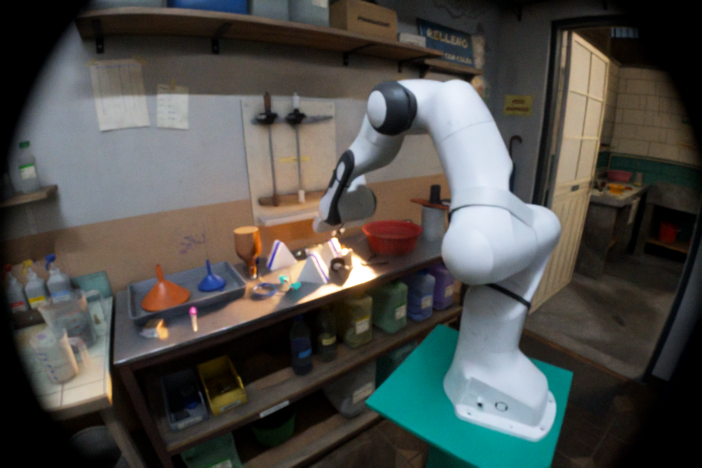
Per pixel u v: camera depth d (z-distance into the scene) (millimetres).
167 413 921
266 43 1151
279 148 1287
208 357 1281
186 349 832
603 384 1658
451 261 459
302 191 1346
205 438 939
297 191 1388
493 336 519
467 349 561
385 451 1374
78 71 831
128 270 1084
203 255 1237
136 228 1067
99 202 975
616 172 3595
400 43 1231
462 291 1632
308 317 1571
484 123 490
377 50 1306
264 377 1180
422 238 1582
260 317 939
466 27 1740
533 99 1871
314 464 1313
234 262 1322
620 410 1462
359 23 1122
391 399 608
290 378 1178
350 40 1147
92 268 1009
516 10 1801
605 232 2777
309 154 1373
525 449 485
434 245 1499
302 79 1276
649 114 3409
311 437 1349
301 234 1477
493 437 514
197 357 1278
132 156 1000
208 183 1176
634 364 1780
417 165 1804
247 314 950
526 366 549
